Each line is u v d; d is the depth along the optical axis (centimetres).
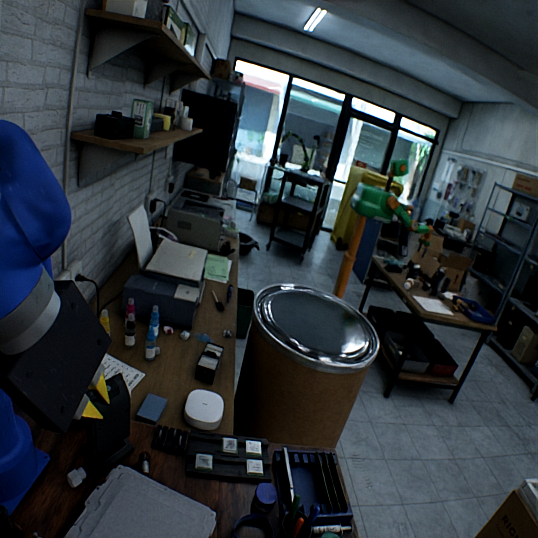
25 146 23.6
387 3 283.8
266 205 564.6
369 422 221.1
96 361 32.5
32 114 66.8
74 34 75.7
